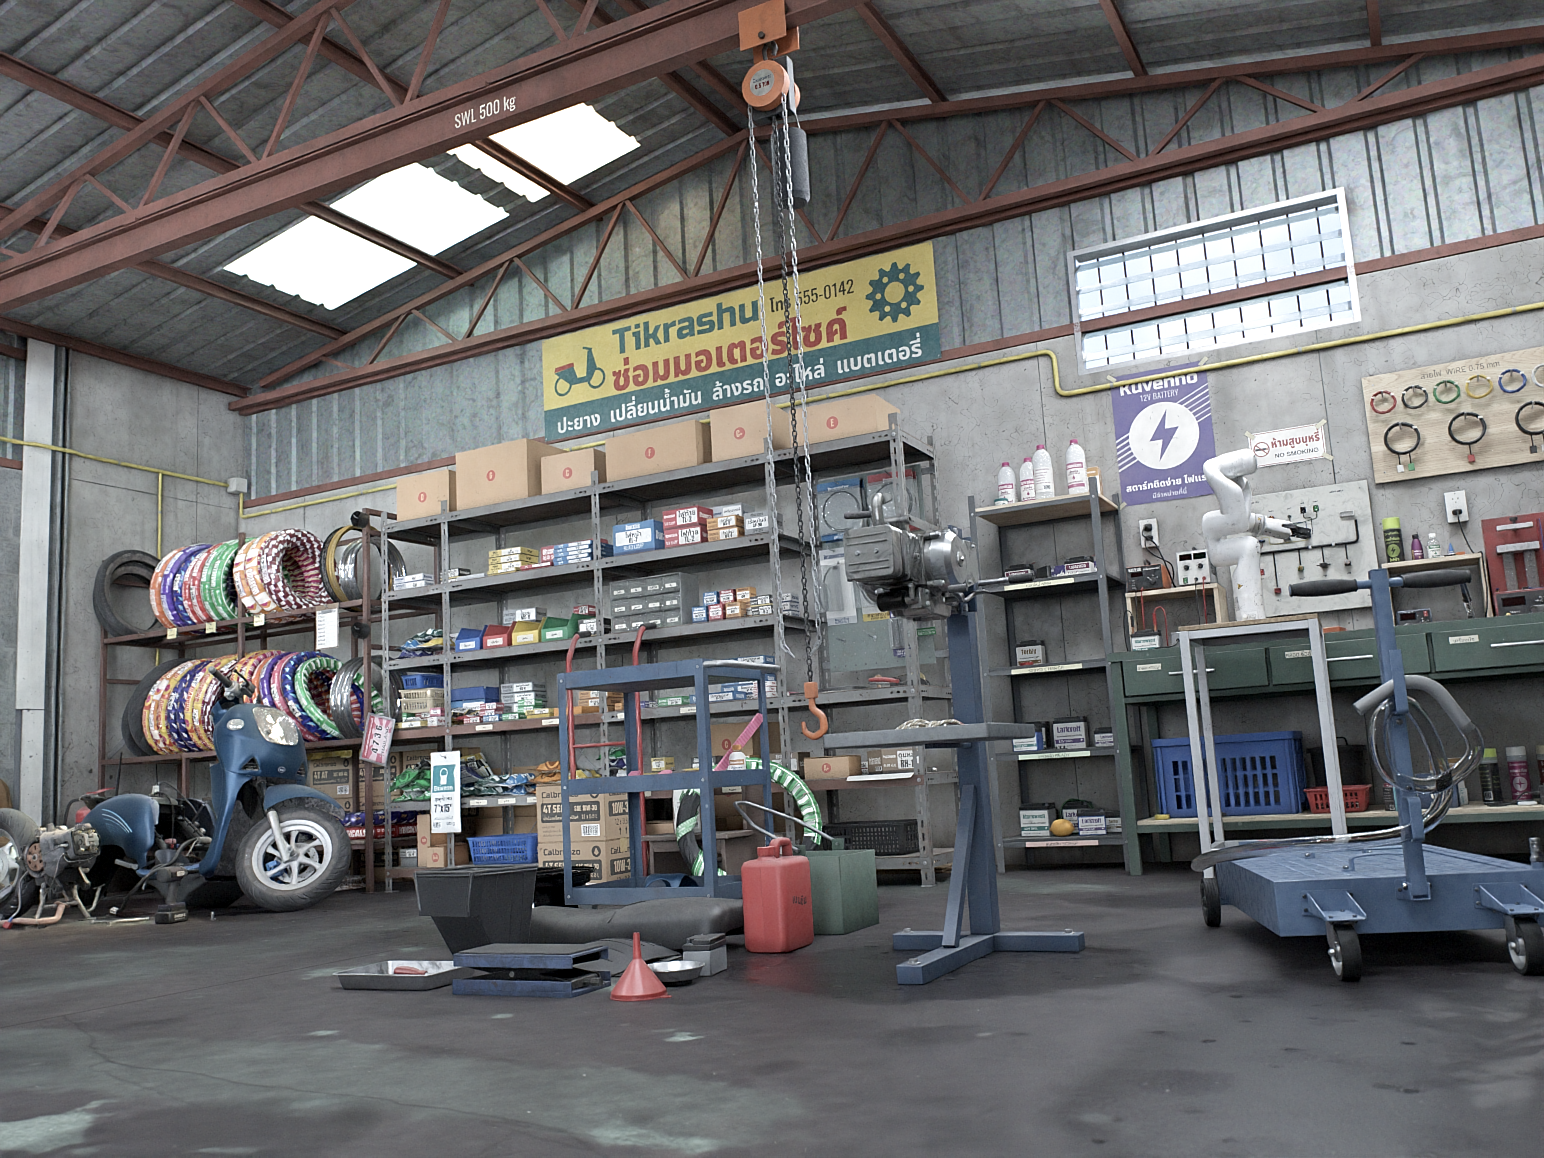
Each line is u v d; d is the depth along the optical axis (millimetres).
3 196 6150
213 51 5546
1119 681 4998
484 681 7335
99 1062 2355
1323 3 5208
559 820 5231
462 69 5978
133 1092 2088
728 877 4168
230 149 6179
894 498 5194
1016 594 5777
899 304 6348
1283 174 5616
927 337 6258
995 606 5952
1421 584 2604
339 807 5668
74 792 7226
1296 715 5293
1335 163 5501
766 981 2879
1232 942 3052
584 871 4102
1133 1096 1725
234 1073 2197
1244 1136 1515
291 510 8235
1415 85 5401
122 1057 2392
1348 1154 1424
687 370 6899
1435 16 5216
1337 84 5530
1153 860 5461
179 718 6843
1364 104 5337
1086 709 5704
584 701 6067
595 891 3937
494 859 6255
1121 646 5661
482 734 6407
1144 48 5714
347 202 6821
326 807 5789
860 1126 1657
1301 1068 1819
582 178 7068
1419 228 5316
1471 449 5067
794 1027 2335
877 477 5653
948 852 5157
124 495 7737
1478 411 5069
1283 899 2618
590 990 2866
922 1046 2114
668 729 6719
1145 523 5626
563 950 2876
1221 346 5597
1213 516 4482
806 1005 2551
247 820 5689
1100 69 5984
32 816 6975
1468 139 5271
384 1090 2011
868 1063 2013
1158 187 5854
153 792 6238
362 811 7164
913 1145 1560
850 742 2915
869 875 3822
